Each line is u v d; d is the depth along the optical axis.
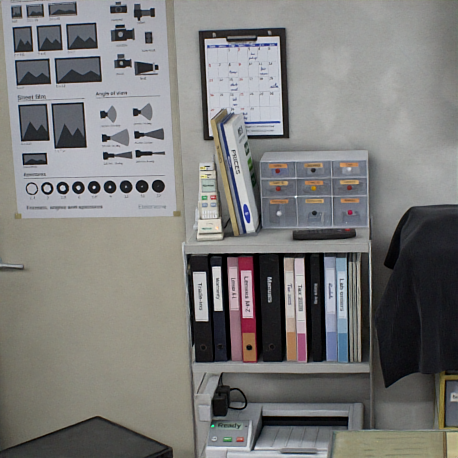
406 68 3.103
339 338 2.972
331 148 3.188
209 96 3.187
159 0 3.406
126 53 3.460
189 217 3.294
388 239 3.231
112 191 3.576
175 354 3.687
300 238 2.940
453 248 2.867
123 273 3.641
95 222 3.611
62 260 3.658
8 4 3.471
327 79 3.141
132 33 3.442
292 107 3.174
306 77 3.147
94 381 3.751
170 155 3.522
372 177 3.192
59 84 3.513
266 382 3.390
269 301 2.978
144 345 3.693
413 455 2.175
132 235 3.605
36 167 3.591
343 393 3.366
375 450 2.208
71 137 3.551
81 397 3.772
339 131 3.173
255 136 3.204
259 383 3.393
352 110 3.153
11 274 3.695
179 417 3.741
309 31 3.114
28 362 3.767
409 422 3.361
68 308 3.697
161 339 3.680
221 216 3.034
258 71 3.150
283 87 3.156
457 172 3.156
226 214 3.277
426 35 3.073
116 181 3.566
